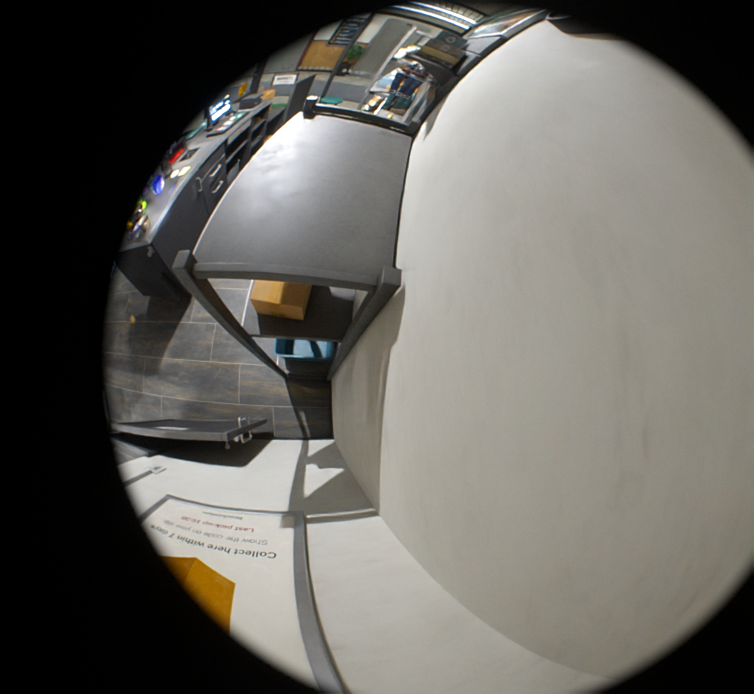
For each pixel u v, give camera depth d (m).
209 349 0.966
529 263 0.144
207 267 0.151
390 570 0.248
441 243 0.246
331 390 1.528
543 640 0.078
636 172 0.071
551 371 0.129
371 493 0.500
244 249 0.207
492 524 0.156
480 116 0.193
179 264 0.103
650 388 0.081
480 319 0.184
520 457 0.143
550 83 0.093
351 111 0.307
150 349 0.488
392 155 0.396
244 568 0.112
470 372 0.192
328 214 0.299
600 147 0.084
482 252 0.185
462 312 0.205
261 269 0.211
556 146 0.113
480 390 0.180
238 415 1.075
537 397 0.136
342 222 0.314
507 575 0.133
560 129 0.105
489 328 0.175
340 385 0.981
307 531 0.311
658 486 0.068
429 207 0.286
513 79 0.132
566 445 0.116
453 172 0.238
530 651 0.078
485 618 0.140
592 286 0.107
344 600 0.153
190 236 0.556
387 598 0.179
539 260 0.137
